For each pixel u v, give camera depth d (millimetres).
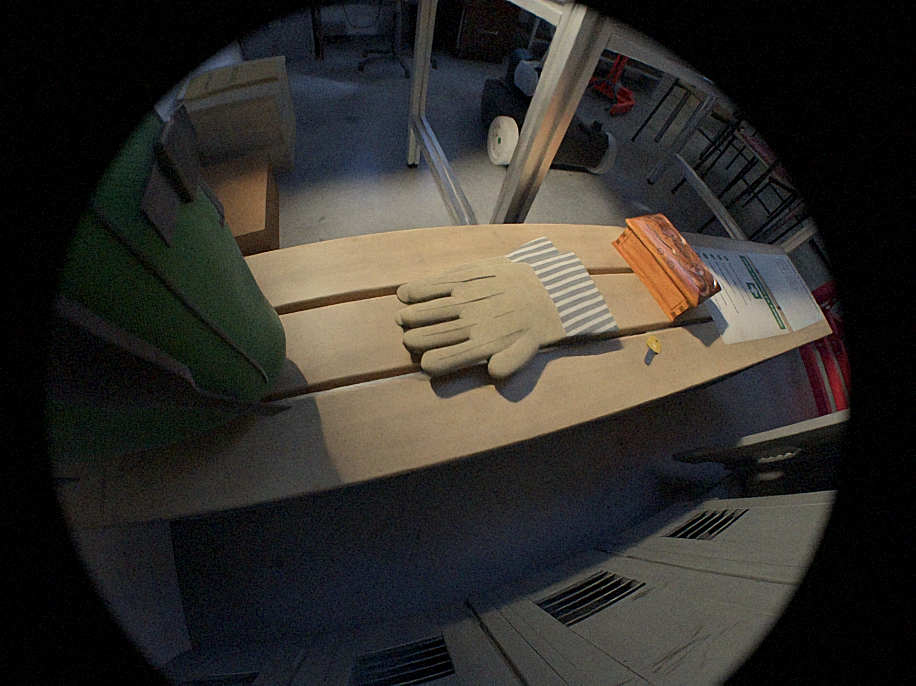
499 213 504
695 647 202
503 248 379
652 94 2065
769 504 398
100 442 149
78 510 200
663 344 371
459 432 291
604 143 1066
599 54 237
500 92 1129
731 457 645
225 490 240
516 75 1038
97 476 216
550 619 366
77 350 65
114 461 225
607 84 1632
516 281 330
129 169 72
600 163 1169
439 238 369
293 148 1003
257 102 704
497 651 355
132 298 97
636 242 385
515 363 295
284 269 323
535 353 312
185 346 137
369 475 266
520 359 298
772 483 611
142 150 76
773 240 1435
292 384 282
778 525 323
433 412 294
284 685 306
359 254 344
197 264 123
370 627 479
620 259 414
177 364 107
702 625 226
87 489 209
